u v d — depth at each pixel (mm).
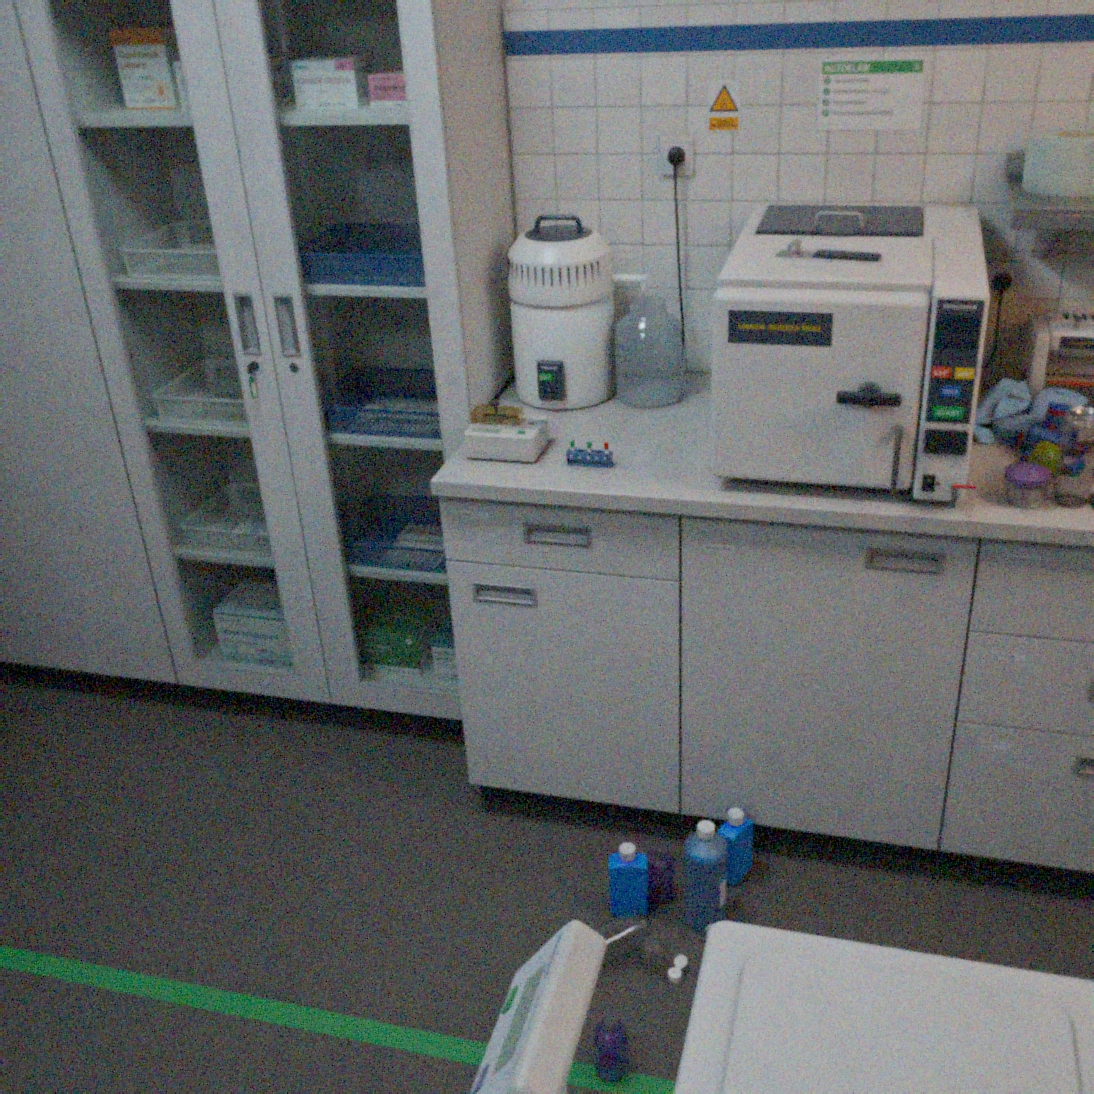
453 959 2483
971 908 2531
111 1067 2293
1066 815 2416
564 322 2593
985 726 2370
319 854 2779
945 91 2436
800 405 2160
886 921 2511
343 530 3034
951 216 2441
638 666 2527
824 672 2411
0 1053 2335
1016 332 2622
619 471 2398
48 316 2790
